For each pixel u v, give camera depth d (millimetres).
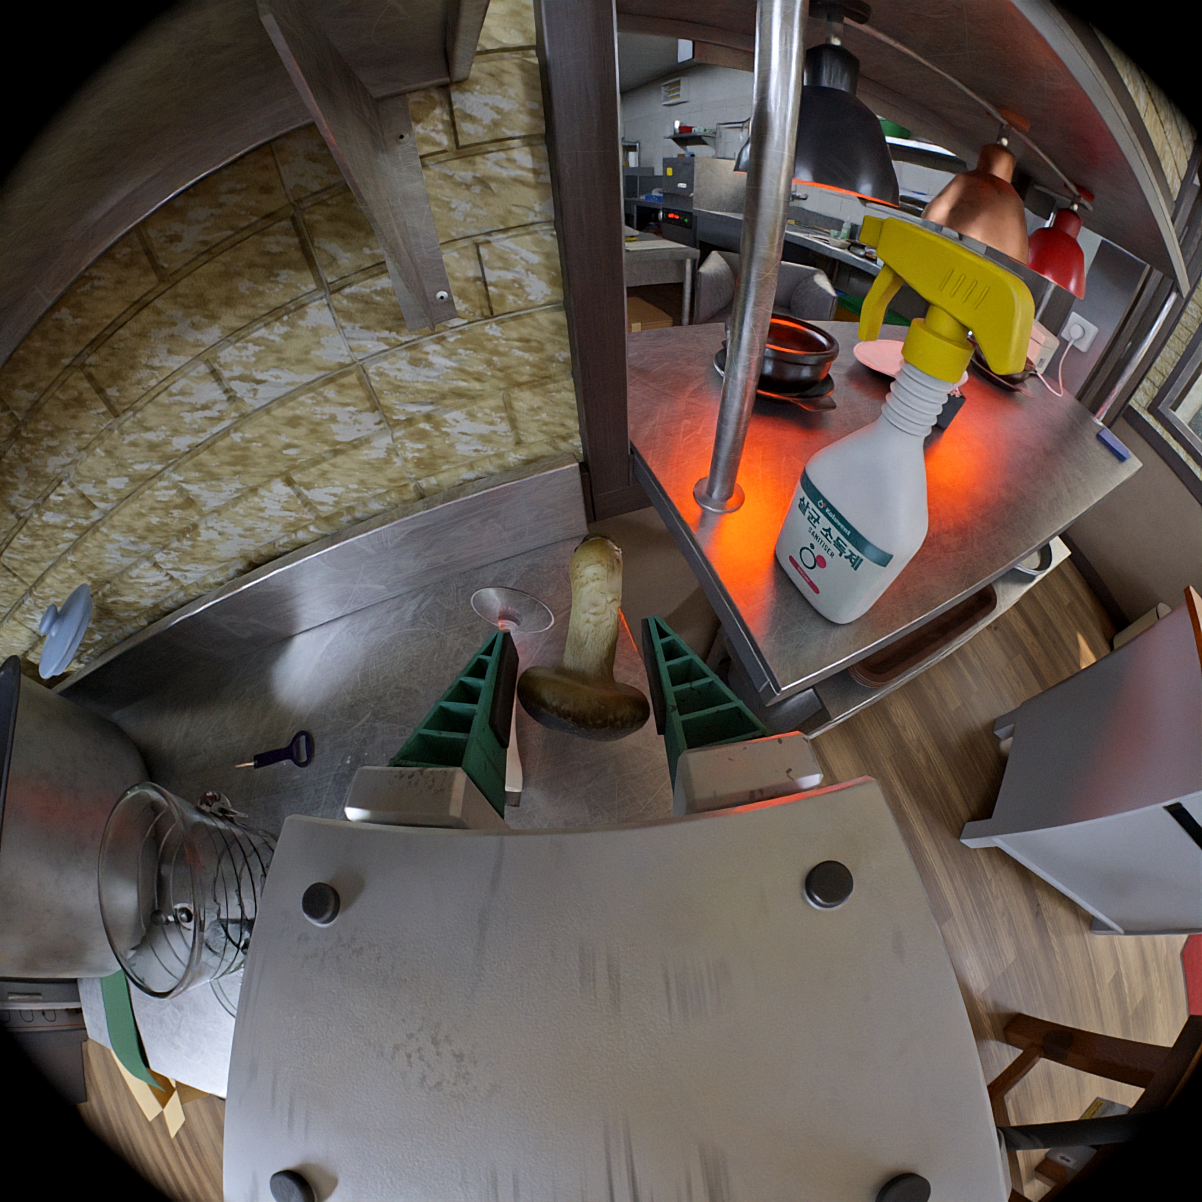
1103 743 503
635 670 353
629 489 446
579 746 318
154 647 287
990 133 182
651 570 637
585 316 266
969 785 951
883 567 208
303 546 354
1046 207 295
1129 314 354
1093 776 488
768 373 393
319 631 385
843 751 1071
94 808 158
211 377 186
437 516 343
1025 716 886
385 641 376
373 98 89
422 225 179
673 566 649
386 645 374
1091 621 1211
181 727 315
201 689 344
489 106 126
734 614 293
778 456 377
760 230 154
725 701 87
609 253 228
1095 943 489
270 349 198
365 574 361
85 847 128
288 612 353
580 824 285
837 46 101
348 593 371
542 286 252
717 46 175
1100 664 625
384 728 327
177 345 151
